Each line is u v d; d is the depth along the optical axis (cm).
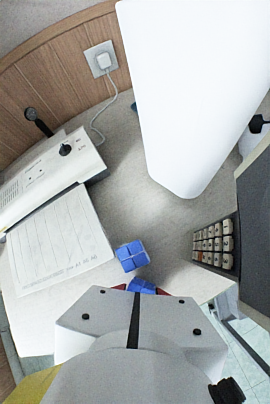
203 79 5.9
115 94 40.5
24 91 27.4
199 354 5.7
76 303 10.4
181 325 8.3
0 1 11.4
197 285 19.1
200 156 12.0
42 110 34.4
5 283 27.3
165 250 22.2
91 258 21.3
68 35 21.0
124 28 5.8
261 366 21.5
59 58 24.7
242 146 19.5
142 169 28.2
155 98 9.7
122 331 6.6
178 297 13.2
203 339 6.6
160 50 5.9
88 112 39.9
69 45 23.0
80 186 26.3
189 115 8.9
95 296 12.3
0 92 24.3
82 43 23.7
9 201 24.5
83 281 23.6
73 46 23.5
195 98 7.4
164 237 23.0
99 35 23.3
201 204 23.1
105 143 33.0
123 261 19.5
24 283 22.5
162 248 22.5
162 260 21.8
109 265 23.6
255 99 5.7
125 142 31.6
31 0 13.3
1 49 17.7
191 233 17.9
